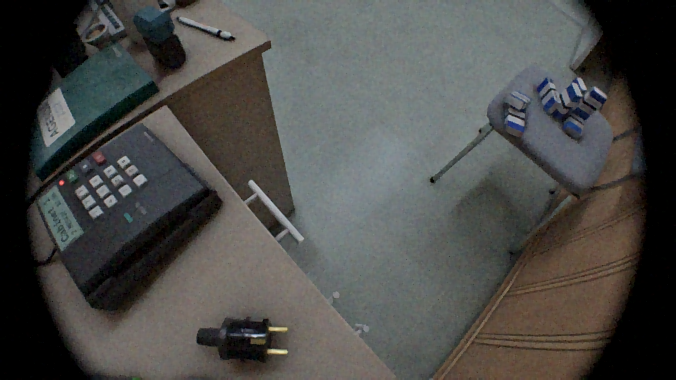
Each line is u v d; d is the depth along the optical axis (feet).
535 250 3.364
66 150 1.035
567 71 5.410
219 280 0.905
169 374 0.768
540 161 2.465
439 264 3.444
